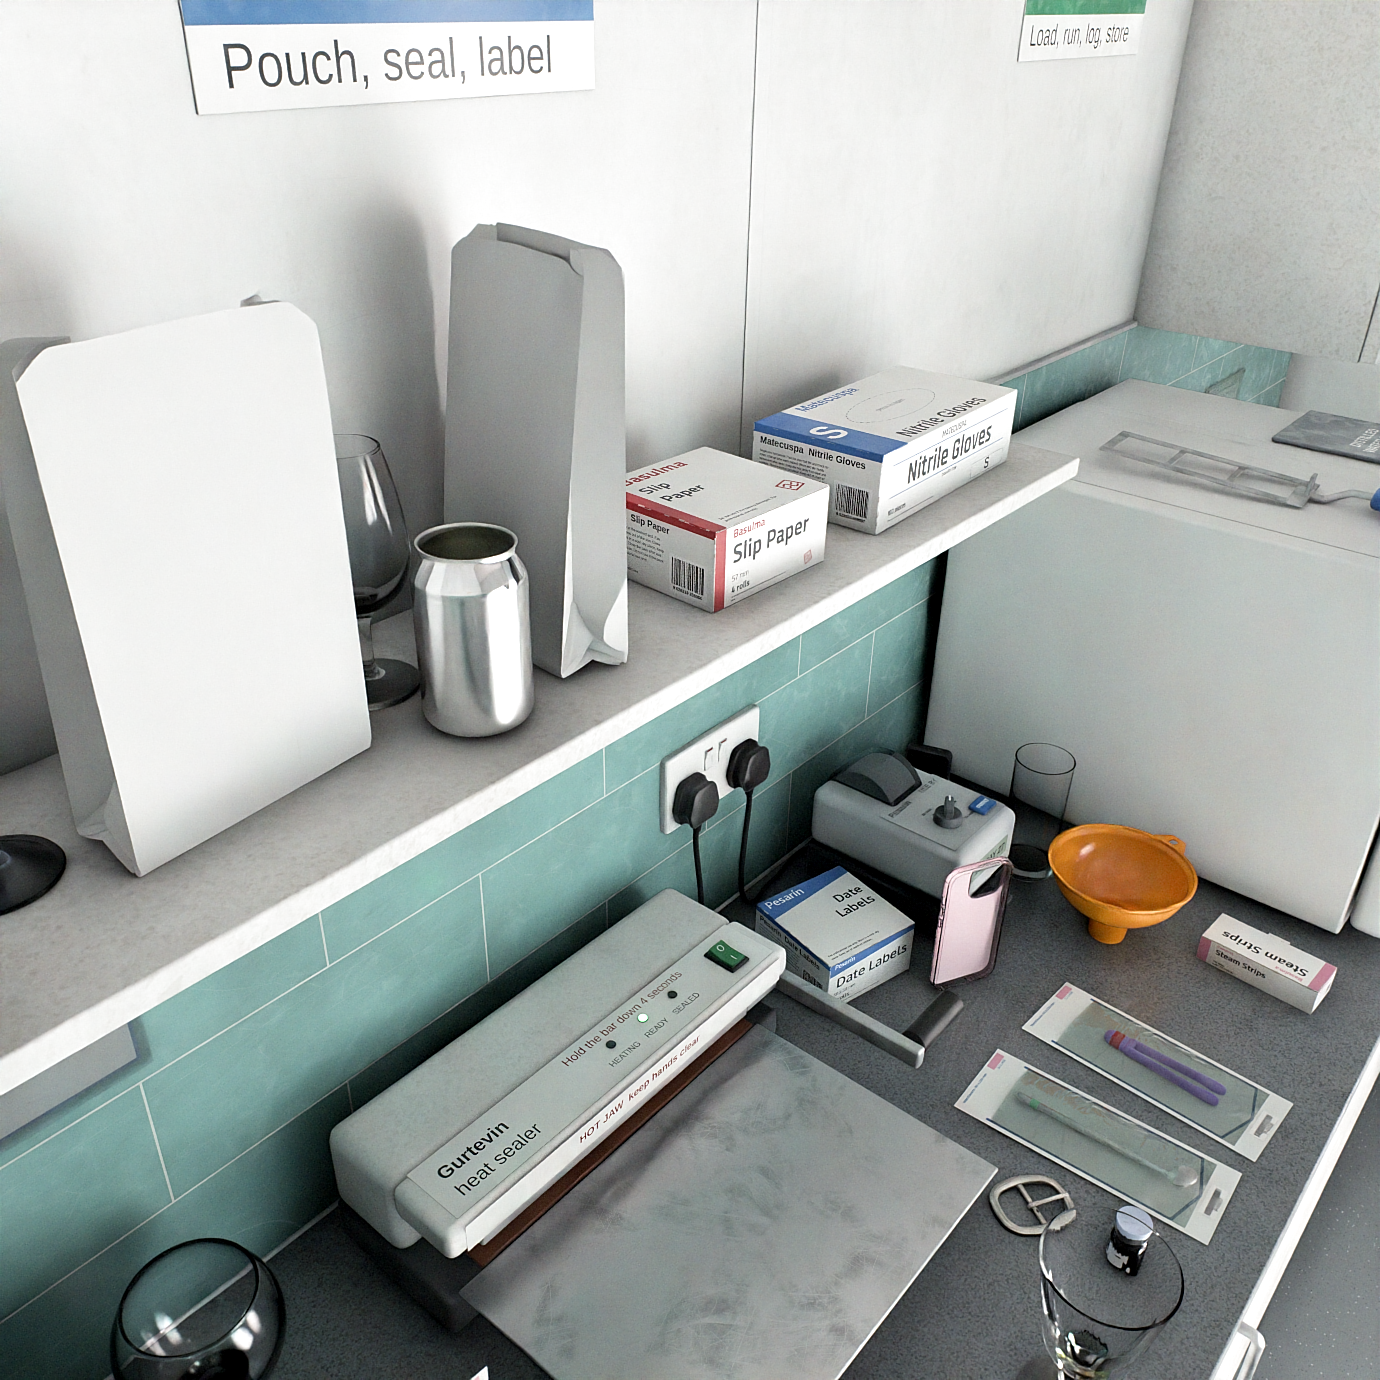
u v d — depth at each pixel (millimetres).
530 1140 937
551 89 828
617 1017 1050
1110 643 1377
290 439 606
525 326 751
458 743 724
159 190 655
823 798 1354
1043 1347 938
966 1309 964
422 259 797
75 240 631
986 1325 953
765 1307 907
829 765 1465
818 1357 875
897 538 1004
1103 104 1454
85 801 625
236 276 704
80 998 540
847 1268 936
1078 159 1451
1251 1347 1044
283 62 682
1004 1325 953
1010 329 1463
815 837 1383
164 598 575
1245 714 1307
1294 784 1300
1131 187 1591
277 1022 914
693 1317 899
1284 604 1238
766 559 903
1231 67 1548
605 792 1135
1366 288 1542
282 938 890
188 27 637
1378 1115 2319
